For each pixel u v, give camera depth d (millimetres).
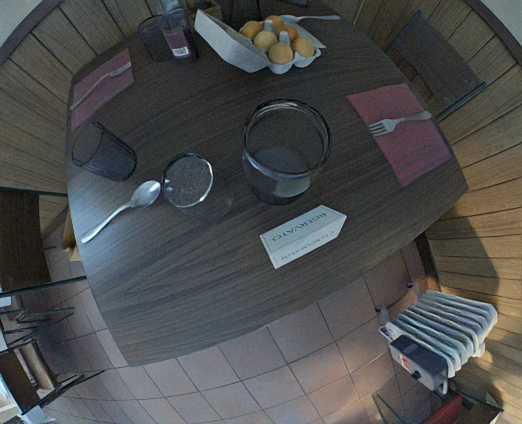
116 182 286
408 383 901
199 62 313
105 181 286
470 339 399
